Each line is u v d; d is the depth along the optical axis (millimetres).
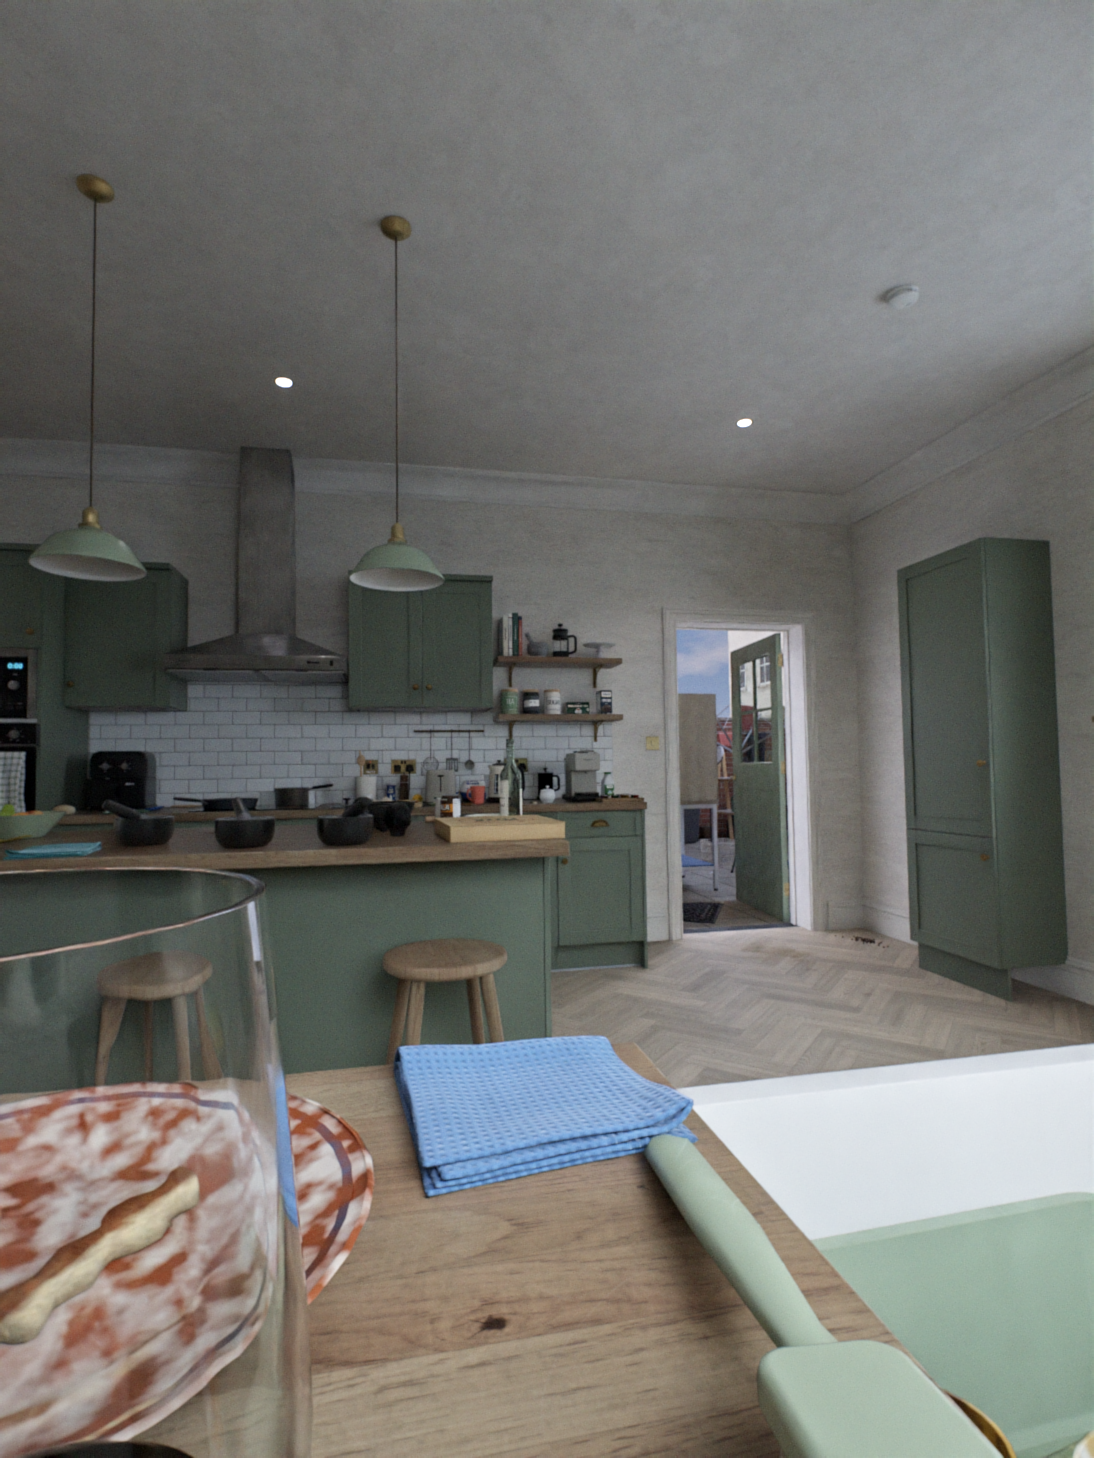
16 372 3311
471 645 4215
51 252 2549
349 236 2491
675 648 4804
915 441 4149
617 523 4780
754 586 4956
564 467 4447
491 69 1901
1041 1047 2871
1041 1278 536
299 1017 2093
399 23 1781
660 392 3565
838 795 5008
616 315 2949
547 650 4479
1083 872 3417
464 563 4564
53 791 3652
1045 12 1775
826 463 4439
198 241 2506
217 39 1814
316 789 4315
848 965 4062
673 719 4781
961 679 3640
